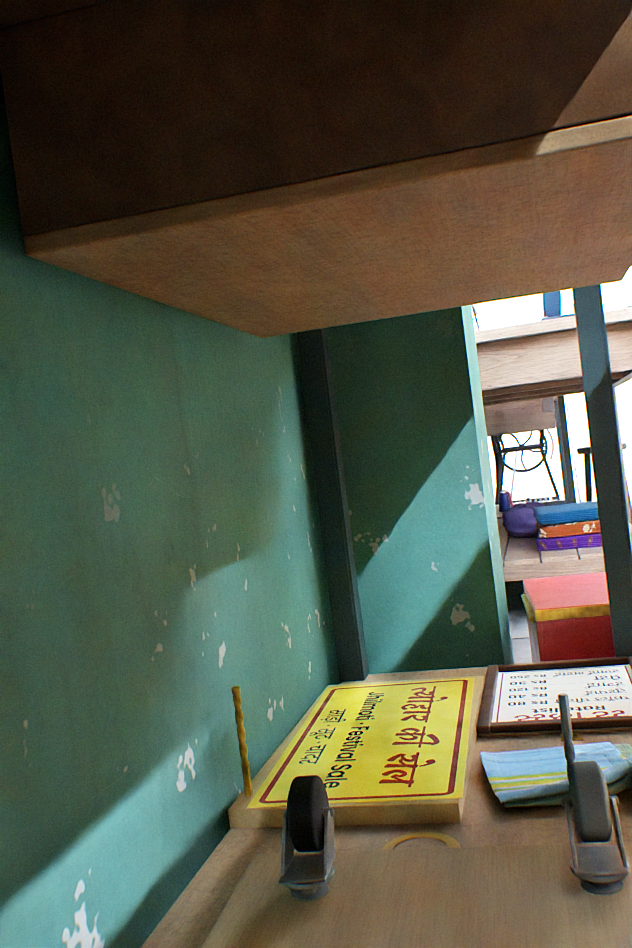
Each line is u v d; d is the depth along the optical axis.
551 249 0.707
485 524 1.283
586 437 6.866
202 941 0.608
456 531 1.293
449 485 1.292
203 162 0.507
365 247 0.620
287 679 1.051
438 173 0.478
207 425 0.889
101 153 0.521
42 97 0.527
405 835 0.730
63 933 0.547
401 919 0.566
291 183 0.498
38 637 0.557
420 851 0.656
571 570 2.647
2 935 0.491
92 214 0.524
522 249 0.693
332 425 1.240
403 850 0.661
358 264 0.673
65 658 0.584
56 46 0.524
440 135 0.476
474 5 0.469
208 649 0.824
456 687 1.091
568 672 1.144
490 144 0.471
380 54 0.482
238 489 0.959
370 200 0.506
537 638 1.272
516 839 0.702
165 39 0.509
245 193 0.503
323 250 0.614
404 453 1.304
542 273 0.810
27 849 0.521
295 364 1.260
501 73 0.468
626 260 0.798
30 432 0.575
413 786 0.791
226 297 0.738
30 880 0.521
